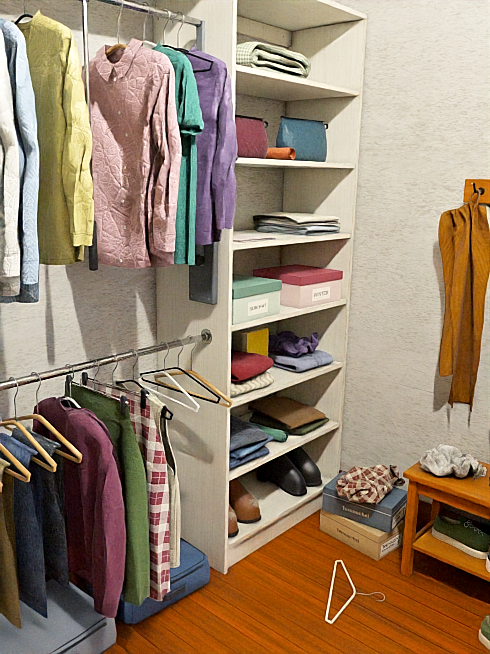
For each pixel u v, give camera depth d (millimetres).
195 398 2459
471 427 2579
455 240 2404
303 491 2898
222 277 2255
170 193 1796
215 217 2076
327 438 3064
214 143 1968
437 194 2519
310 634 2196
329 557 2645
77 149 1565
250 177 2821
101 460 1818
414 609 2335
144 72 1794
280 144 2535
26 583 1874
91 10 2097
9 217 1444
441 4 2389
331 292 2774
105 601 1920
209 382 2390
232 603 2347
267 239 2409
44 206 1688
